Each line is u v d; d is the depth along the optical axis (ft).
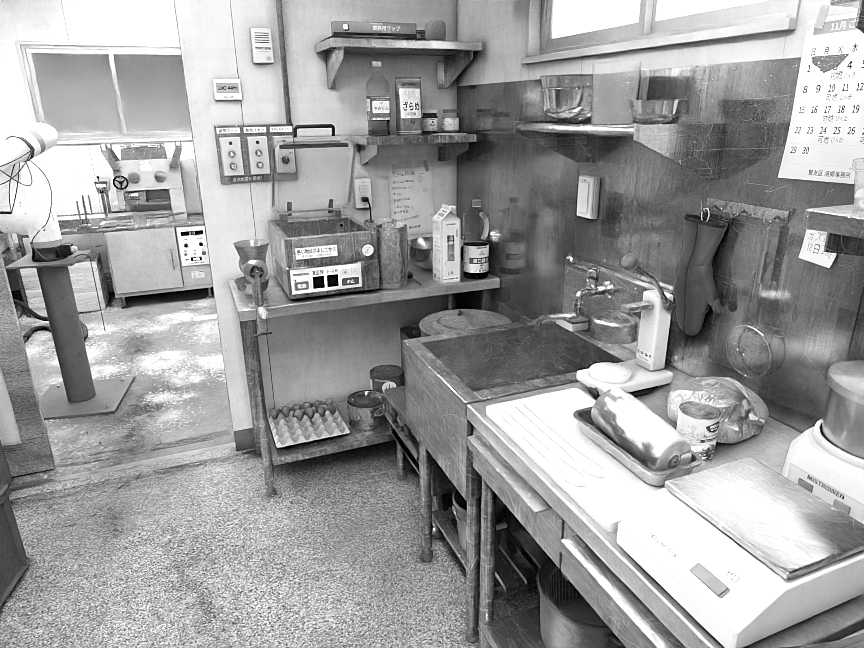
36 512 7.649
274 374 8.859
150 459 8.788
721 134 4.465
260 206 8.054
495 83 7.541
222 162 7.590
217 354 12.566
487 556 5.019
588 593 3.466
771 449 4.014
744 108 4.300
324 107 7.975
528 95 6.883
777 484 3.065
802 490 3.014
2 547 6.322
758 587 2.527
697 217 4.795
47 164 15.487
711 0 4.761
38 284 14.668
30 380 8.051
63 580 6.530
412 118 7.863
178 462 8.716
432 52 7.809
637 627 2.885
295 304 7.146
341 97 8.018
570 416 4.341
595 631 4.541
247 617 6.034
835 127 3.713
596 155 5.906
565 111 5.148
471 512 5.228
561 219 6.614
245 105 7.607
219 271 8.112
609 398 3.959
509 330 6.278
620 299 5.692
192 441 9.267
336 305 7.344
